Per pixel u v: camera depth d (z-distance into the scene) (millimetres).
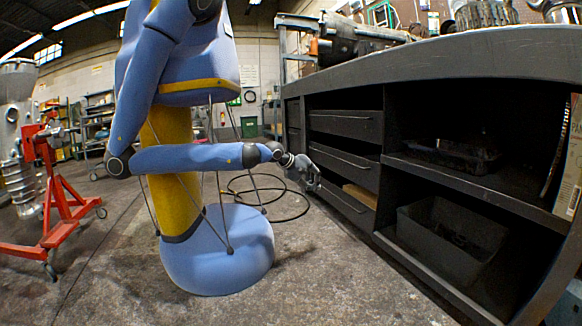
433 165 601
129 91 424
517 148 774
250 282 713
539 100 559
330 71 1014
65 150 3410
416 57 511
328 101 1459
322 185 1355
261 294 677
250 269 703
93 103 3743
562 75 119
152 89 477
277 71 5258
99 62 3535
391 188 858
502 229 510
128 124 451
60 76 3070
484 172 441
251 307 612
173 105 616
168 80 527
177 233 708
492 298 346
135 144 3418
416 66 521
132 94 431
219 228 835
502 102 836
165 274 730
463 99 1144
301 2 3423
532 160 568
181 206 729
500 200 328
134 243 913
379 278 709
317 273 784
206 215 947
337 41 1088
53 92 3073
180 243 709
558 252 142
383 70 663
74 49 3065
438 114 880
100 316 406
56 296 371
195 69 528
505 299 311
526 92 641
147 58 417
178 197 713
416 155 678
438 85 841
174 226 697
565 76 112
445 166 566
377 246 921
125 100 427
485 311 316
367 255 865
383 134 771
